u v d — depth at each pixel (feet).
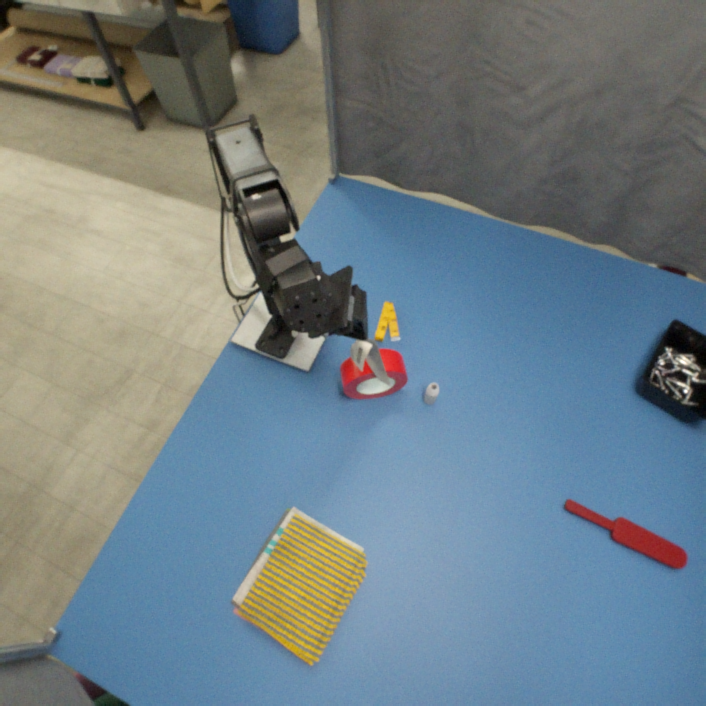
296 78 9.371
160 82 7.973
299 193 7.729
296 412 3.074
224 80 8.363
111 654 2.420
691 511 2.691
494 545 2.645
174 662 2.400
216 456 2.944
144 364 6.247
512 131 3.163
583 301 3.436
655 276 3.532
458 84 3.096
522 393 3.095
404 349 3.280
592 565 2.573
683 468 2.817
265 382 3.186
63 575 4.988
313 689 2.330
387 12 2.844
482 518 2.720
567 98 2.825
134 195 7.840
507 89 2.945
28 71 9.026
